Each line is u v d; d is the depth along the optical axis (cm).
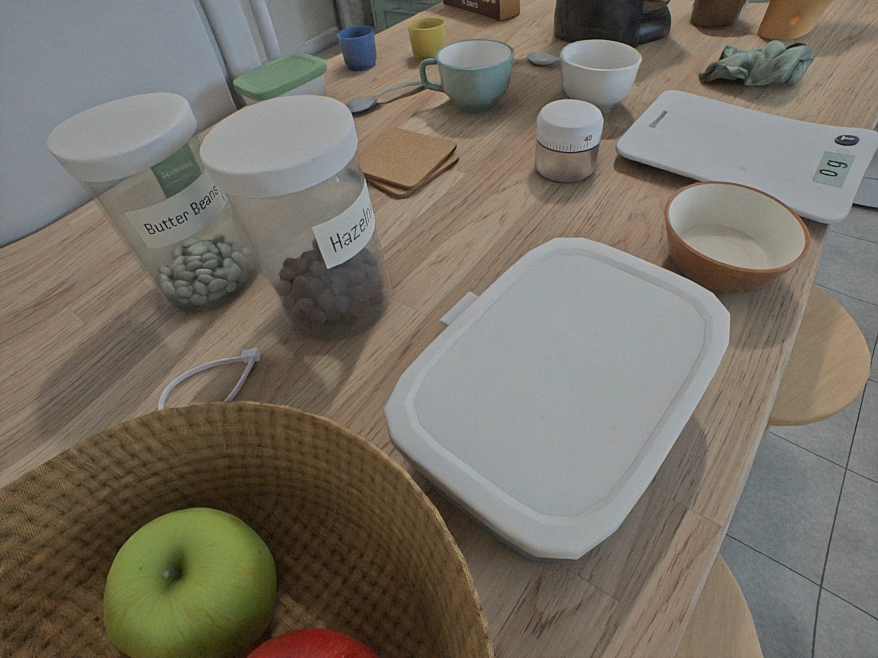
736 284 35.1
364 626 24.8
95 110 32.9
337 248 31.1
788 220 36.8
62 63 48.2
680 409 24.7
